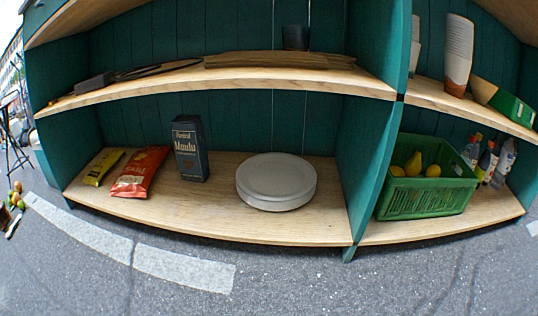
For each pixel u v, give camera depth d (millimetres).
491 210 508
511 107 351
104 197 588
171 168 748
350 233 523
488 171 600
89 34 568
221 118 780
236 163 781
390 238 496
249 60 396
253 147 833
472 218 500
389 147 359
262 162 719
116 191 599
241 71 364
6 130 530
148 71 501
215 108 761
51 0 171
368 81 343
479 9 370
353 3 469
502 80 503
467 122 666
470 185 455
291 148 822
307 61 389
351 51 559
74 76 572
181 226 531
